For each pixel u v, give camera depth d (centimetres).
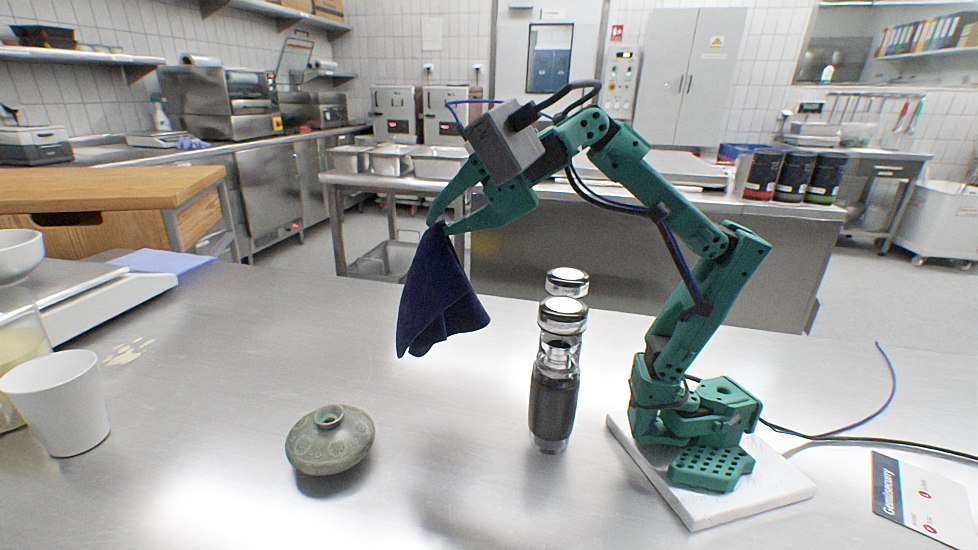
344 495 41.6
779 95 400.5
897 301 293.0
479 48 447.8
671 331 41.8
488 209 37.1
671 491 40.9
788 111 398.6
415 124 429.4
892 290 309.6
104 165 204.6
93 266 71.3
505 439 48.6
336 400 54.1
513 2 421.4
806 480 42.3
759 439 47.2
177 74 279.1
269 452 46.2
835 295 299.9
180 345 64.7
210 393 54.8
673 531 38.8
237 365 60.4
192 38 318.7
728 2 384.0
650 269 173.7
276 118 321.6
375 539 37.6
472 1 433.0
